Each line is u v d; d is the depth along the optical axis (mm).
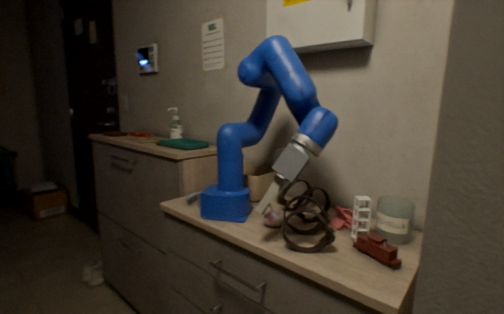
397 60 772
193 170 1108
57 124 2836
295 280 619
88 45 2107
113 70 1872
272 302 672
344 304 548
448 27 691
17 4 3014
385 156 823
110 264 1632
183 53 1379
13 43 3028
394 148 804
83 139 2401
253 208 914
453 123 127
